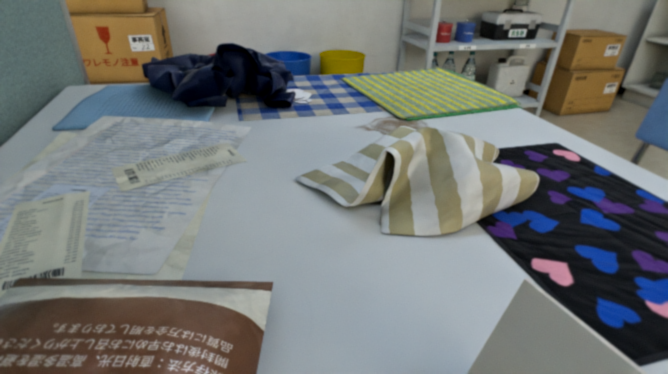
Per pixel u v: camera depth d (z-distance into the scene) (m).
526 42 2.373
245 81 0.627
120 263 0.301
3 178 0.408
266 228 0.346
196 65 0.665
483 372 0.174
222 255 0.313
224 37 2.260
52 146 0.472
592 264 0.316
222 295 0.235
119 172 0.423
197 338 0.196
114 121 0.537
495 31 2.378
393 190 0.374
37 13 0.639
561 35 2.375
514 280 0.299
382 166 0.348
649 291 0.292
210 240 0.329
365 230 0.348
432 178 0.358
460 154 0.351
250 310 0.232
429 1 2.469
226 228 0.345
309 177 0.415
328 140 0.519
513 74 2.585
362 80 0.763
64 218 0.345
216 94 0.590
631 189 0.425
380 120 0.589
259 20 2.264
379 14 2.427
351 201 0.379
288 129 0.548
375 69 2.597
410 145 0.349
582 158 0.490
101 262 0.301
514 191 0.361
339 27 2.402
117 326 0.194
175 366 0.179
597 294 0.287
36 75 0.611
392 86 0.733
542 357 0.152
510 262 0.316
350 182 0.403
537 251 0.328
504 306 0.276
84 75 0.805
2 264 0.295
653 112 0.879
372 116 0.603
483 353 0.174
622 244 0.340
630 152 2.222
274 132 0.537
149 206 0.369
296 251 0.320
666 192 0.423
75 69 0.771
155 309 0.207
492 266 0.312
